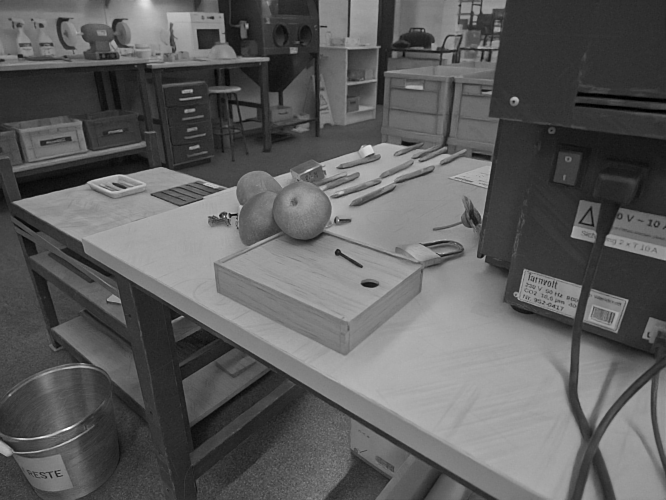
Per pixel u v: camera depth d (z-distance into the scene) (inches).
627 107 16.84
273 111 188.77
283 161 167.18
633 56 12.41
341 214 29.89
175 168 154.81
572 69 13.40
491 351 17.36
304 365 16.68
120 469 50.94
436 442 13.74
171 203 59.11
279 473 50.65
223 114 189.60
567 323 17.89
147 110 136.61
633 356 17.16
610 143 14.96
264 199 23.34
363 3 282.25
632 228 15.36
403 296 19.73
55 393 51.57
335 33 232.38
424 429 13.99
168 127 146.83
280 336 18.10
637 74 12.49
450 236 26.88
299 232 21.43
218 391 56.40
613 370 16.45
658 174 14.42
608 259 16.18
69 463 45.04
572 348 15.97
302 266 20.28
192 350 61.00
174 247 25.26
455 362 16.78
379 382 15.80
